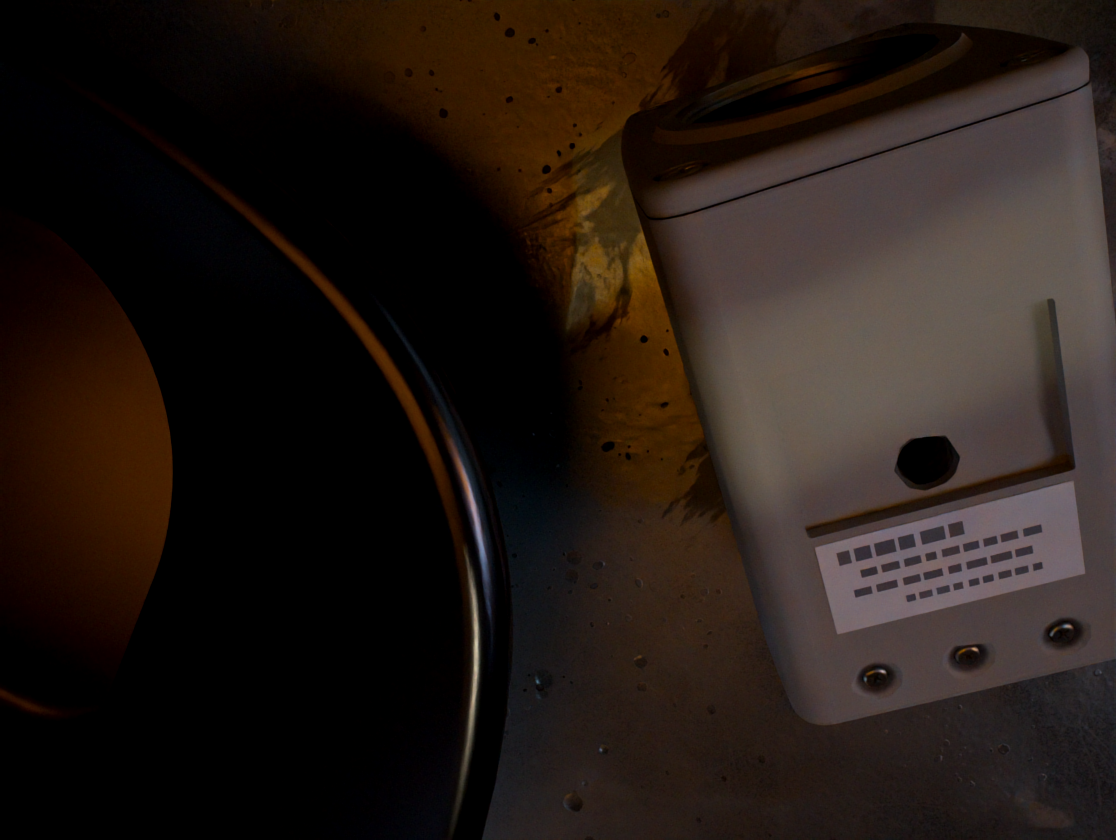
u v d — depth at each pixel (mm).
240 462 82
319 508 80
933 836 155
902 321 83
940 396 88
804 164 78
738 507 93
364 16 138
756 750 155
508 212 141
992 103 75
